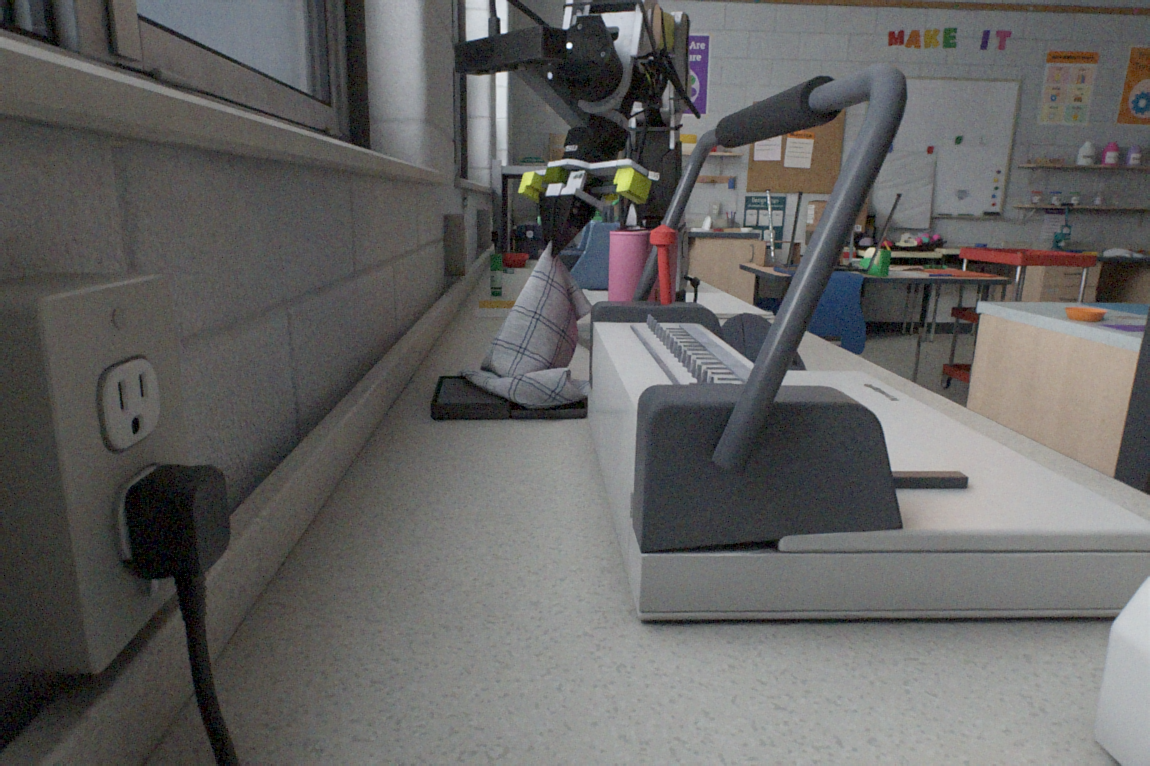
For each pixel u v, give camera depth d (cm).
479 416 67.5
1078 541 35.0
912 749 27.5
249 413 45.1
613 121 71.8
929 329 635.7
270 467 48.8
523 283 179.5
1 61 21.4
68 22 48.7
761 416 31.4
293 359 53.9
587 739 27.7
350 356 70.0
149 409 25.3
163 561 24.4
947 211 611.1
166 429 26.9
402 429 64.4
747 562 34.5
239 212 43.4
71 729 22.1
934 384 453.5
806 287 30.2
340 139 114.8
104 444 23.2
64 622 22.1
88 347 22.1
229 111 37.7
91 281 23.9
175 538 24.1
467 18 287.3
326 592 37.6
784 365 30.9
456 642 33.6
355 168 64.7
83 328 21.8
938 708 29.8
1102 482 55.0
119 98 27.5
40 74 23.1
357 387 62.4
